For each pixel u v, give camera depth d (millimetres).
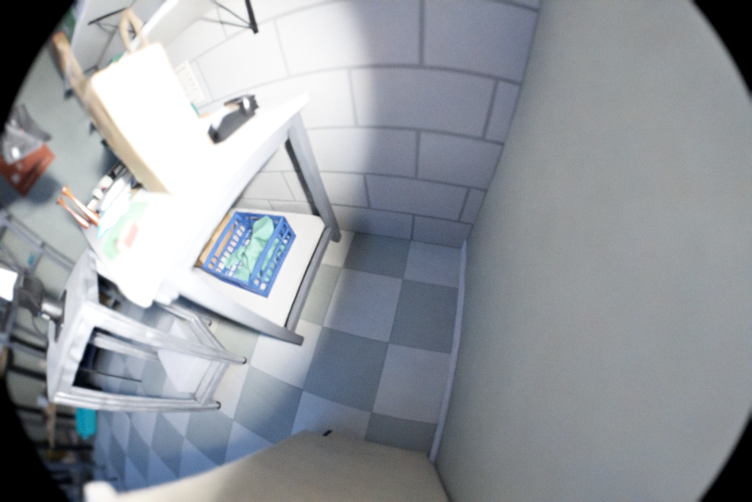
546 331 249
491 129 513
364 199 921
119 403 224
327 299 963
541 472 130
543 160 310
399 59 404
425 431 643
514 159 458
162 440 502
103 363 659
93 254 294
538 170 332
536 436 176
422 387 741
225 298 417
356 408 708
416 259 1047
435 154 647
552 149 275
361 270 1033
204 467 482
